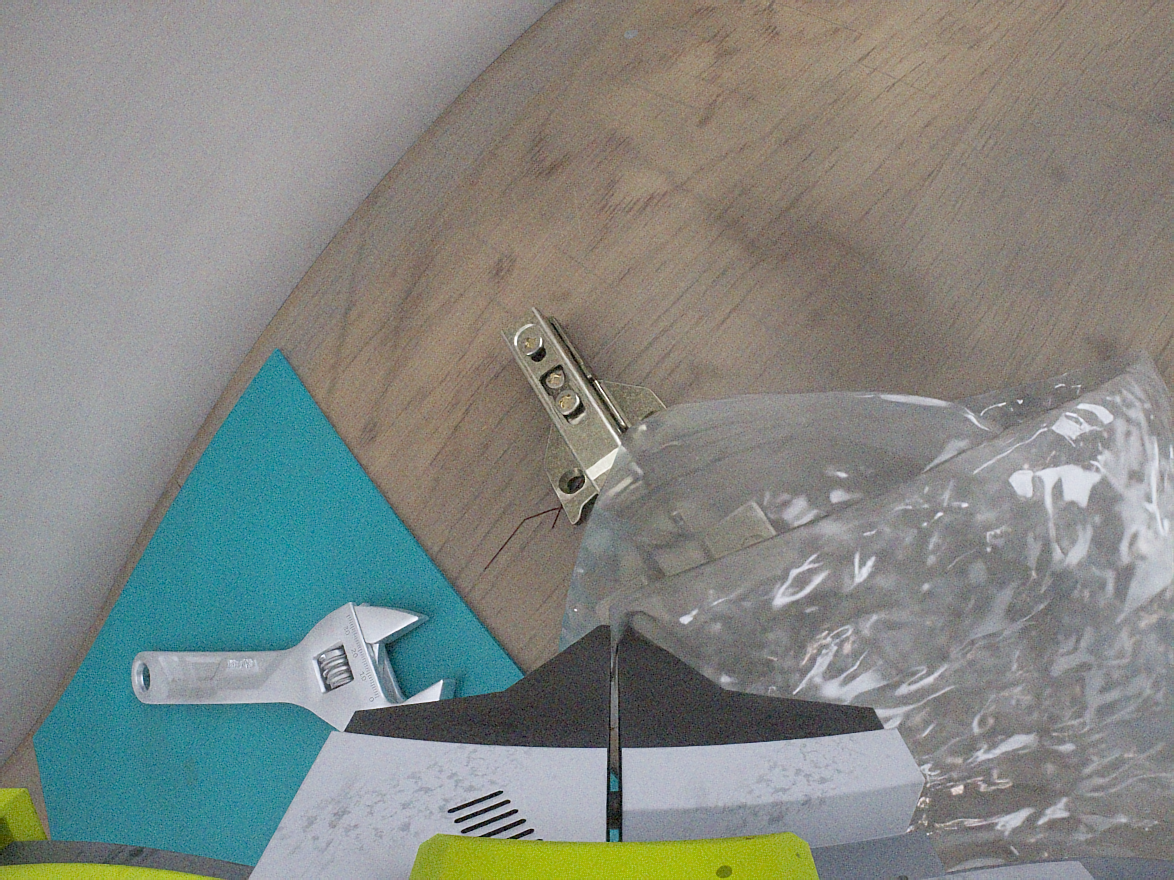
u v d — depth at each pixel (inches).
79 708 11.30
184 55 7.20
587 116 9.97
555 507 8.40
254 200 9.74
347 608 8.42
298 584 9.52
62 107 6.55
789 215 8.25
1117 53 6.98
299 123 9.41
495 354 9.34
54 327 8.10
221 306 10.54
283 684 8.64
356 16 8.73
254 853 8.64
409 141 11.34
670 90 9.53
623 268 8.95
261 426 10.72
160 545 11.19
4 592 9.81
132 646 10.94
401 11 9.23
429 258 10.34
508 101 10.76
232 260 10.15
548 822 2.46
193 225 9.11
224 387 11.67
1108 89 6.90
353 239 11.23
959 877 1.98
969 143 7.51
